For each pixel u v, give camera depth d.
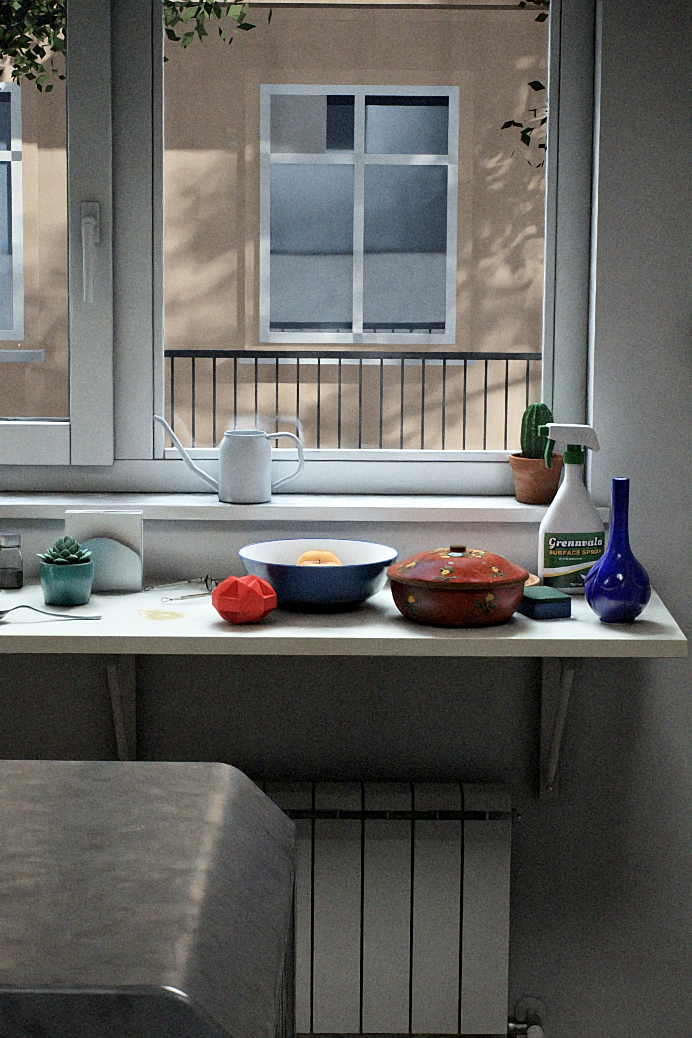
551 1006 4.377
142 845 2.510
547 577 4.138
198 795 2.688
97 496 4.288
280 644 3.812
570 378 4.306
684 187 4.157
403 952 4.229
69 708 4.286
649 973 4.370
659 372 4.205
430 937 4.225
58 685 4.279
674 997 4.377
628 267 4.177
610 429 4.219
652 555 4.254
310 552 4.067
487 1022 4.250
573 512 4.128
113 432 4.304
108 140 4.215
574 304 4.286
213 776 2.763
